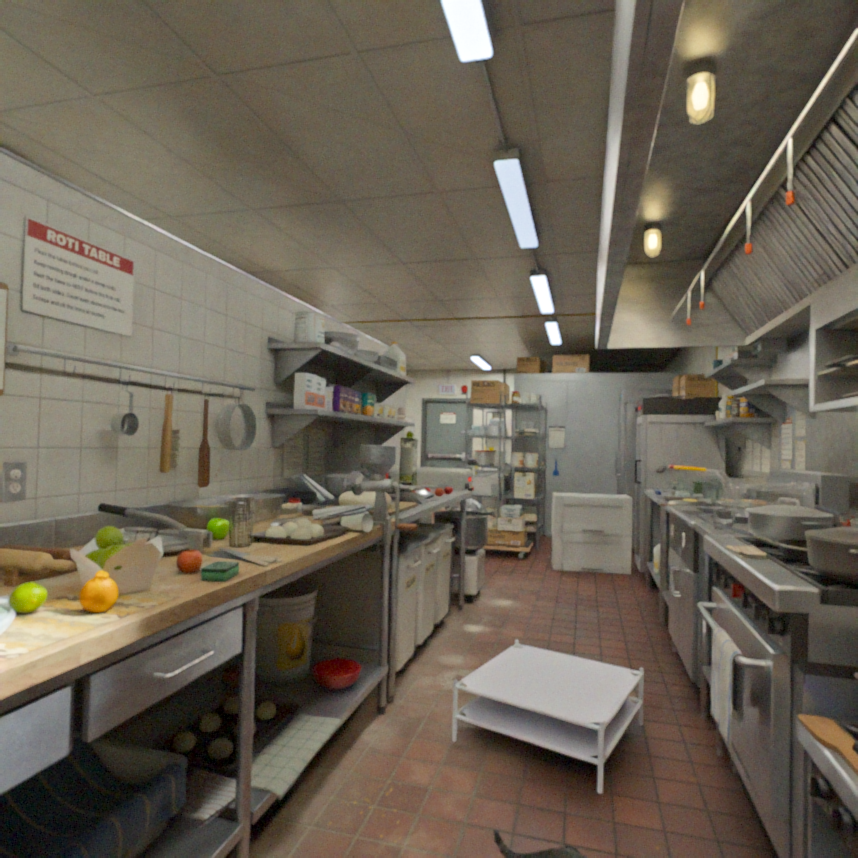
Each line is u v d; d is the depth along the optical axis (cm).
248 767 157.0
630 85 117.1
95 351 193.6
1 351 160.2
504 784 212.8
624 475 708.4
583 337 763.6
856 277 189.3
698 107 202.2
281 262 473.1
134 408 210.8
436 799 202.8
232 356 268.5
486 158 293.2
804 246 269.6
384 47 212.6
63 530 180.2
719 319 405.4
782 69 203.8
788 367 379.3
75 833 132.9
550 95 239.6
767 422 407.5
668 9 96.6
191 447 241.7
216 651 140.0
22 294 167.9
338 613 296.1
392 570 277.5
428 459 1136.5
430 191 333.2
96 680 105.5
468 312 635.8
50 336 177.3
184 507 207.3
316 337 303.2
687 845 182.4
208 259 250.3
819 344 223.4
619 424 749.3
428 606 342.1
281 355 303.9
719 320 405.4
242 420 277.2
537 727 234.9
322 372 360.2
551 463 811.7
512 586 512.5
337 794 204.3
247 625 157.1
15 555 137.3
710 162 270.9
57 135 281.0
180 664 127.5
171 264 228.2
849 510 288.3
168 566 159.0
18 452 168.0
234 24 202.9
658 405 518.3
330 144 283.2
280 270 495.3
